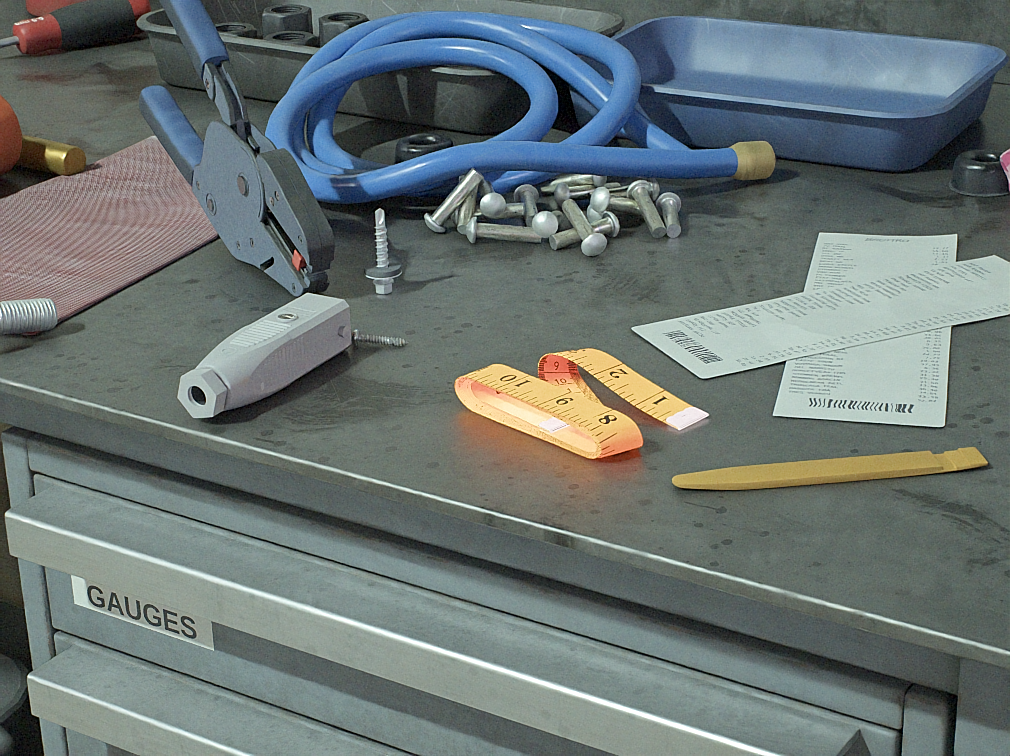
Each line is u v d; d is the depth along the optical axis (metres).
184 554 0.938
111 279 1.036
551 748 0.886
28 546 0.982
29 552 0.983
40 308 0.965
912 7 1.357
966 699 0.756
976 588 0.726
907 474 0.809
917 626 0.703
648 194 1.095
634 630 0.837
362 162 1.162
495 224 1.076
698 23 1.365
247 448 0.853
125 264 1.056
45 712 1.021
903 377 0.898
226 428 0.869
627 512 0.787
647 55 1.350
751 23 1.348
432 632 0.867
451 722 0.914
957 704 0.760
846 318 0.963
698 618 0.821
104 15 1.491
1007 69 1.336
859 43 1.314
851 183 1.156
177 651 1.002
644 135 1.181
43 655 1.062
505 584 0.867
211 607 0.924
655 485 0.808
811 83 1.331
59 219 1.123
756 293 1.001
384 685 0.930
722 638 0.815
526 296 1.005
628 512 0.787
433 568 0.887
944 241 1.057
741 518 0.780
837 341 0.937
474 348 0.944
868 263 1.032
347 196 1.110
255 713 0.981
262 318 0.917
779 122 1.183
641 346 0.942
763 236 1.077
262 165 1.007
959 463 0.813
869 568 0.741
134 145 1.251
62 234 1.101
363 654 0.880
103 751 1.063
